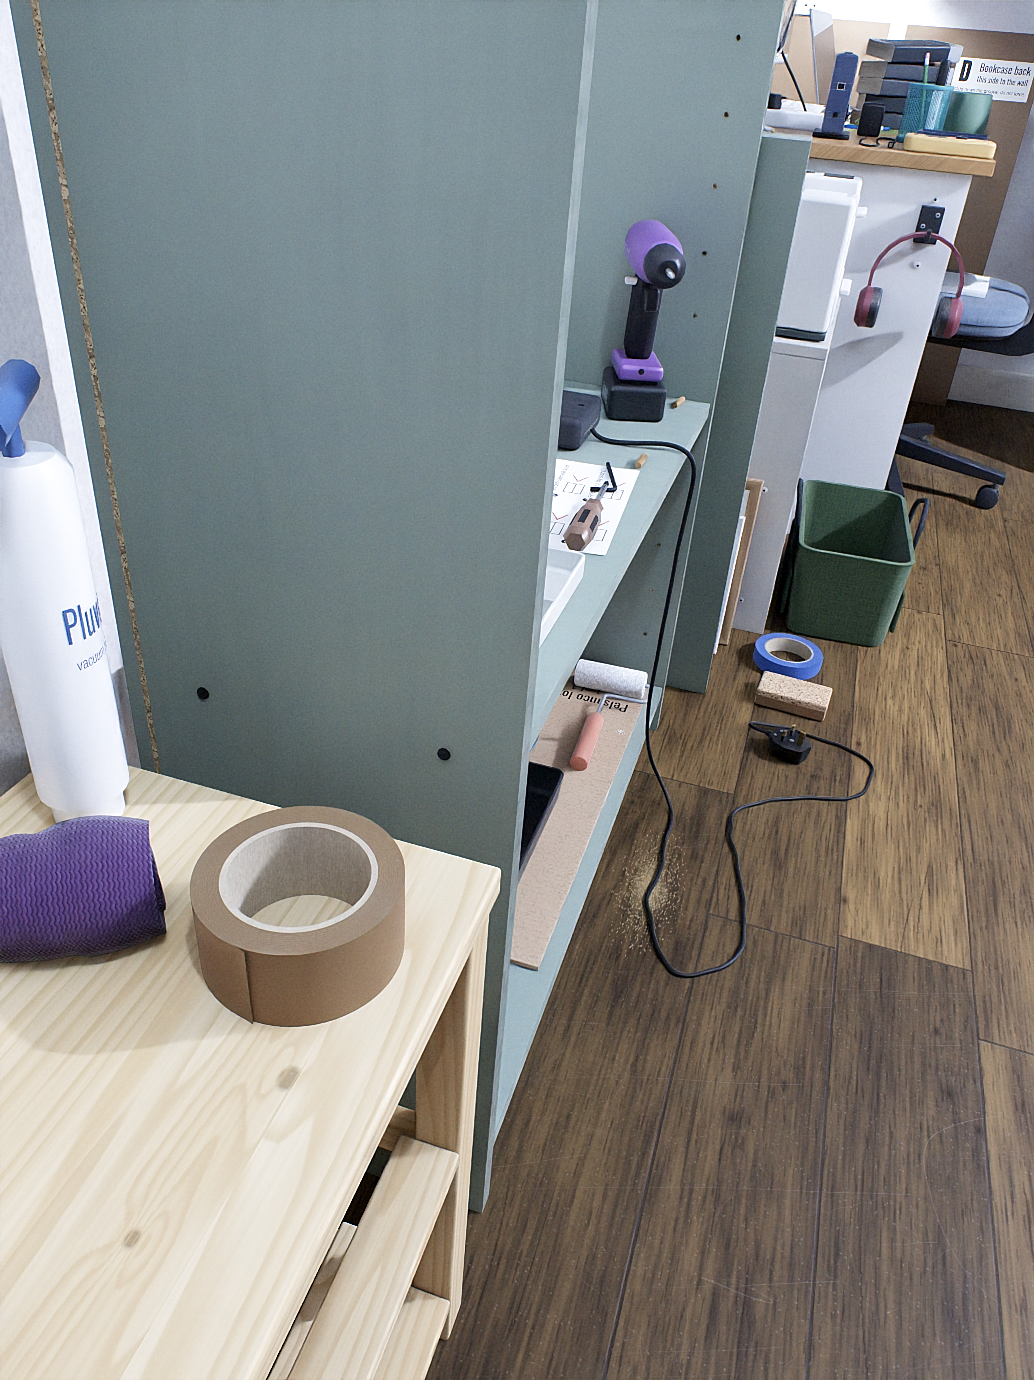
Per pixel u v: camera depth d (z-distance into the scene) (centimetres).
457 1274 76.4
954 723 159.2
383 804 66.5
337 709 63.5
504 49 42.0
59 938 46.5
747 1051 104.4
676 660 158.7
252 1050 45.2
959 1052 106.2
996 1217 91.3
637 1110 97.8
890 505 195.8
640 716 140.8
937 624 186.8
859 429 201.7
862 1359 80.5
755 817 136.3
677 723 153.7
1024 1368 80.8
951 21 267.5
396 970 49.4
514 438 50.7
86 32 46.9
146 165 49.3
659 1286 84.1
